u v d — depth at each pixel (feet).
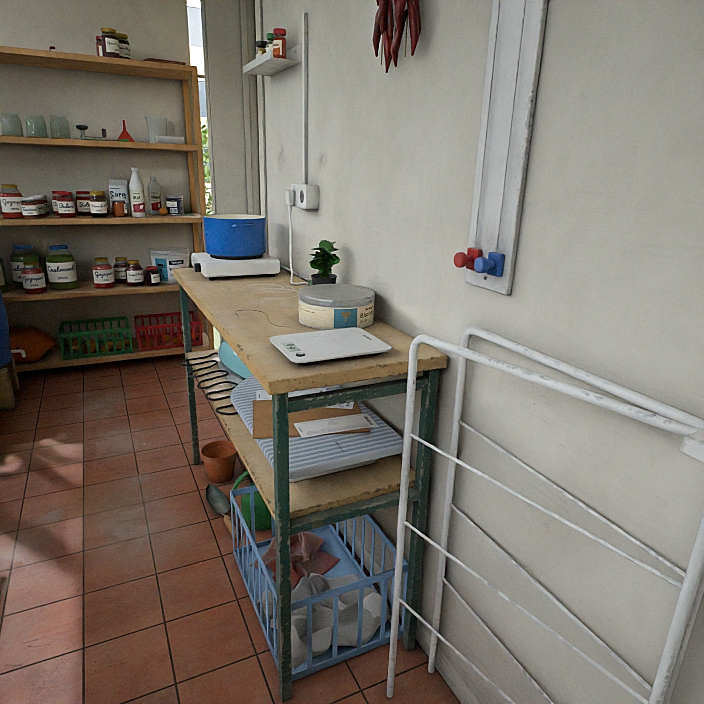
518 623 3.324
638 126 2.226
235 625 4.699
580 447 2.710
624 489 2.501
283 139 6.128
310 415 4.407
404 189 3.922
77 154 9.985
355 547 5.615
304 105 5.356
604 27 2.313
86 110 9.835
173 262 10.423
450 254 3.509
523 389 3.036
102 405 8.933
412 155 3.774
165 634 4.589
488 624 3.615
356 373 3.325
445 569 4.033
